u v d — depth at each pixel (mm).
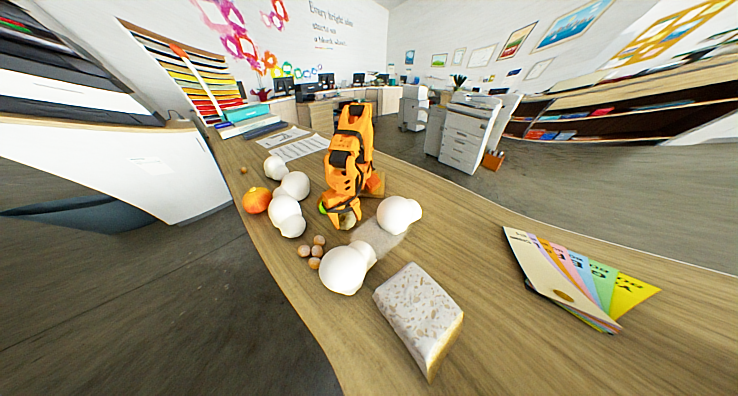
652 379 238
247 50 4412
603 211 1750
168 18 3700
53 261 1392
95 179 1213
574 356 235
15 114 1122
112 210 1470
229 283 1124
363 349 222
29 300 1201
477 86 5988
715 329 287
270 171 583
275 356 817
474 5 5406
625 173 2384
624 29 4475
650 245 1449
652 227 1603
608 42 4557
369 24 6632
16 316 1146
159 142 1255
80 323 1058
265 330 903
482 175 2398
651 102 3268
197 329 930
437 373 204
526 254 327
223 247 1384
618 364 240
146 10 3597
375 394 192
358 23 6282
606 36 4552
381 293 253
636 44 5827
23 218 1374
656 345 261
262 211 459
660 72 2909
